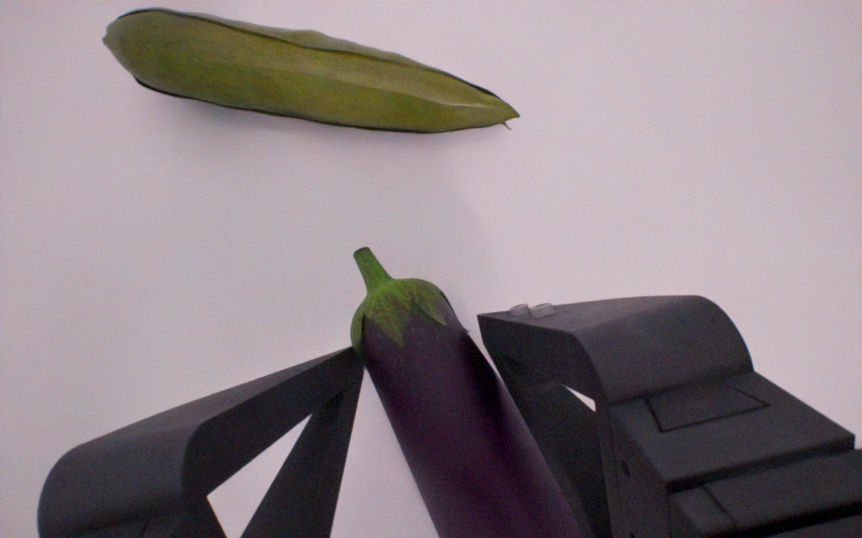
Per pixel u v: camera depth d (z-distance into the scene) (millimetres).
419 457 105
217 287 163
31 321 160
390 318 112
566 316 72
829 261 157
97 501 52
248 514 134
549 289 157
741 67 192
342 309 157
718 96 187
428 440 103
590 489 75
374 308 115
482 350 150
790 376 143
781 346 146
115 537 50
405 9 214
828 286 153
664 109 185
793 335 148
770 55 194
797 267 157
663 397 51
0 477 141
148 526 51
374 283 127
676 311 55
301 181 179
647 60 196
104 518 52
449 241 166
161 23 159
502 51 201
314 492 86
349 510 133
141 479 52
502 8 212
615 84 191
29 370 154
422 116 164
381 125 171
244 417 67
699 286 155
